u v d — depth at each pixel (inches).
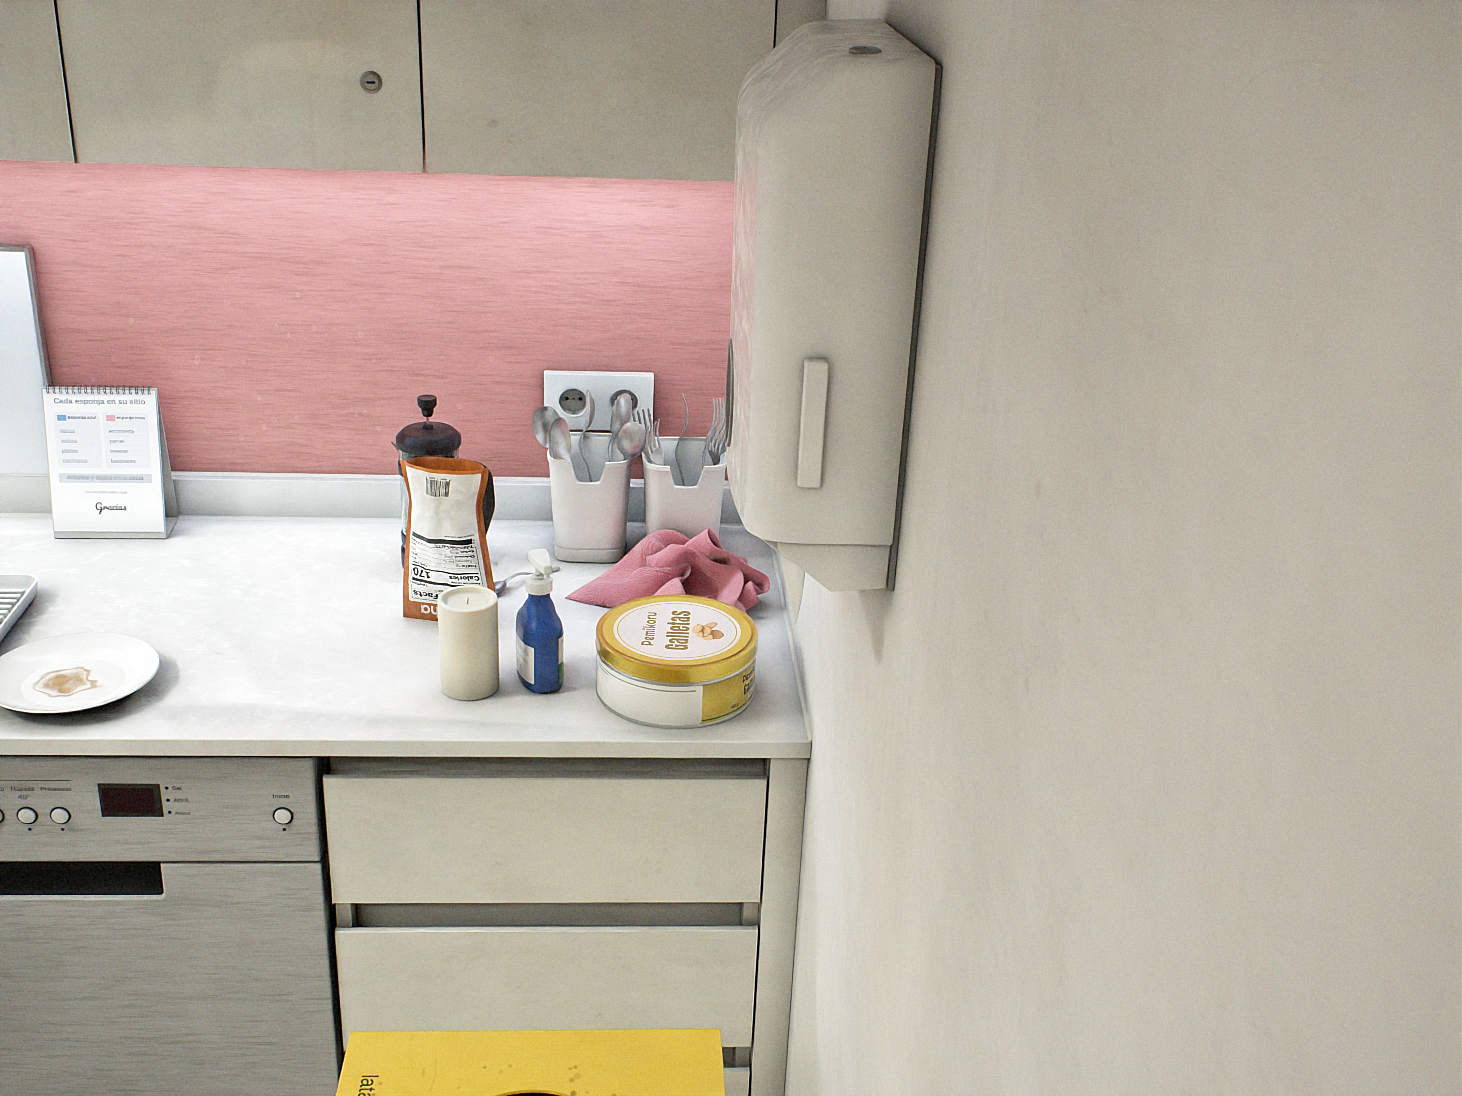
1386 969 17.67
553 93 69.11
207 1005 74.95
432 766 72.66
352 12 67.24
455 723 70.23
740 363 49.14
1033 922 32.61
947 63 42.49
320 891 72.65
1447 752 16.43
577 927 74.76
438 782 70.69
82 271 83.90
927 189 44.47
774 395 46.85
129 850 71.07
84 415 84.41
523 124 69.58
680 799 71.83
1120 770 27.10
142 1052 75.88
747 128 46.40
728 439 52.03
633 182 83.67
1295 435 20.24
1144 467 26.06
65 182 81.94
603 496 84.16
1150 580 25.70
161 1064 76.25
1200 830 23.35
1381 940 17.79
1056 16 31.76
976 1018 37.62
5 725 68.52
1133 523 26.58
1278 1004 20.53
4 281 83.24
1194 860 23.58
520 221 84.17
